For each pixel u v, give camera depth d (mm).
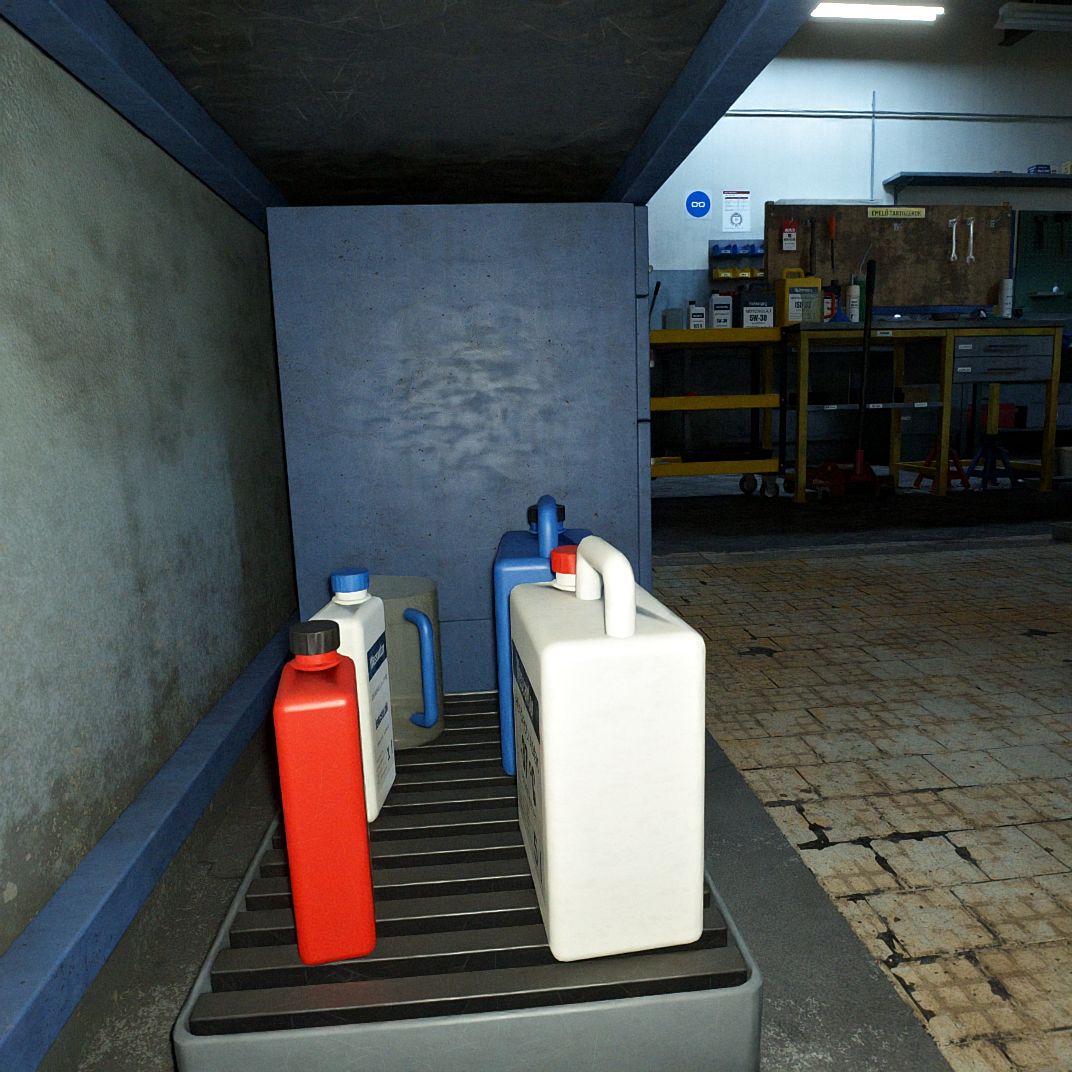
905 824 926
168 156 899
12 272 577
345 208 1016
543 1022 522
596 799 540
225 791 1001
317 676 574
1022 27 5246
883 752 1118
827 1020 636
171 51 655
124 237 774
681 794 550
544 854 563
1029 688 1331
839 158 5811
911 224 3987
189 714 893
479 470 1090
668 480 4935
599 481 1108
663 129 809
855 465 3593
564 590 670
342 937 564
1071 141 5953
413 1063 518
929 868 838
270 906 658
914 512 3323
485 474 1092
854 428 6173
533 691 568
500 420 1081
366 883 565
